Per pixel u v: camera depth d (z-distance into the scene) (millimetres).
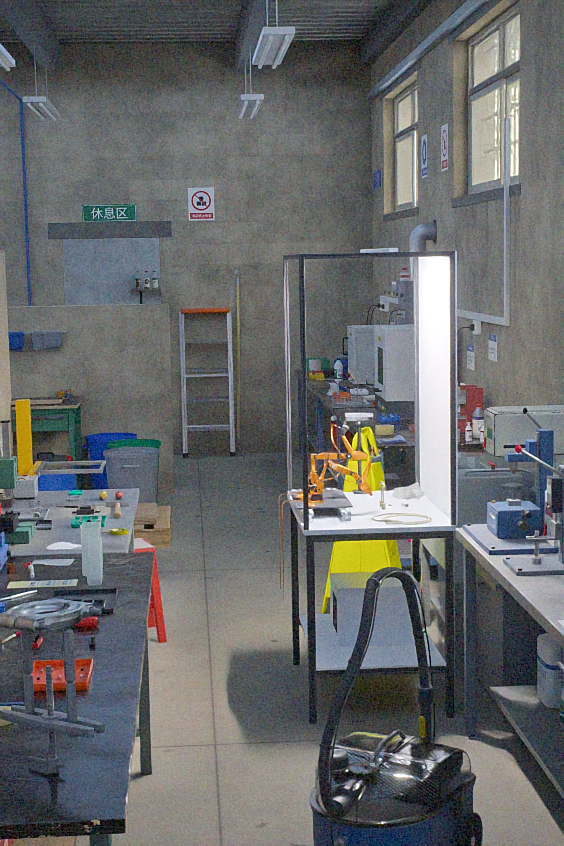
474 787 4830
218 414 13162
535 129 6947
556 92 6544
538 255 6950
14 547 5101
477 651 5946
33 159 12765
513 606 5429
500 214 7760
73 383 10864
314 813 4014
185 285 12996
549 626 3938
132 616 4078
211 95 12805
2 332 7092
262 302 13064
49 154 12770
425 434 6093
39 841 3997
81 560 4858
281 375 13159
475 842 4236
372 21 11758
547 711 5048
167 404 10934
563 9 6392
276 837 4445
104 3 10715
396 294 10371
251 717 5606
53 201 12822
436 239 9752
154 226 12906
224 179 12904
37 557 4923
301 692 5915
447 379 5549
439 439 5760
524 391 7313
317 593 7651
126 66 12723
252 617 7166
